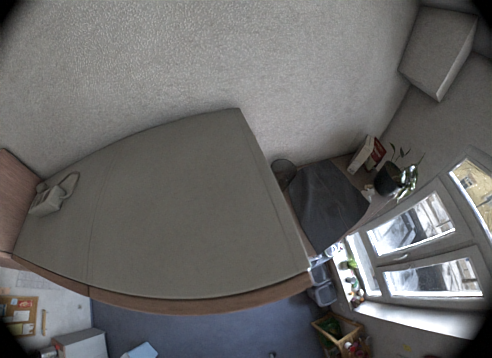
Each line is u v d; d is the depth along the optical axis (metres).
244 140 0.213
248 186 0.162
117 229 0.118
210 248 0.118
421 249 0.323
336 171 0.535
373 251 0.812
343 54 0.205
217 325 1.101
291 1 0.112
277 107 0.317
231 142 0.211
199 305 0.082
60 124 0.121
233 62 0.209
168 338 0.815
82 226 0.107
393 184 0.351
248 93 0.271
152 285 0.086
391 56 0.179
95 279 0.068
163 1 0.078
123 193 0.153
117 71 0.137
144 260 0.102
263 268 0.106
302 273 0.102
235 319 1.182
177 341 0.812
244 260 0.111
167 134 0.234
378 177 0.440
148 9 0.079
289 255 0.112
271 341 0.905
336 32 0.159
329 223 0.397
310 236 0.377
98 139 0.214
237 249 0.118
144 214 0.136
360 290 0.814
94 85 0.127
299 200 0.459
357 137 0.518
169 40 0.139
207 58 0.190
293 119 0.359
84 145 0.200
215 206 0.147
